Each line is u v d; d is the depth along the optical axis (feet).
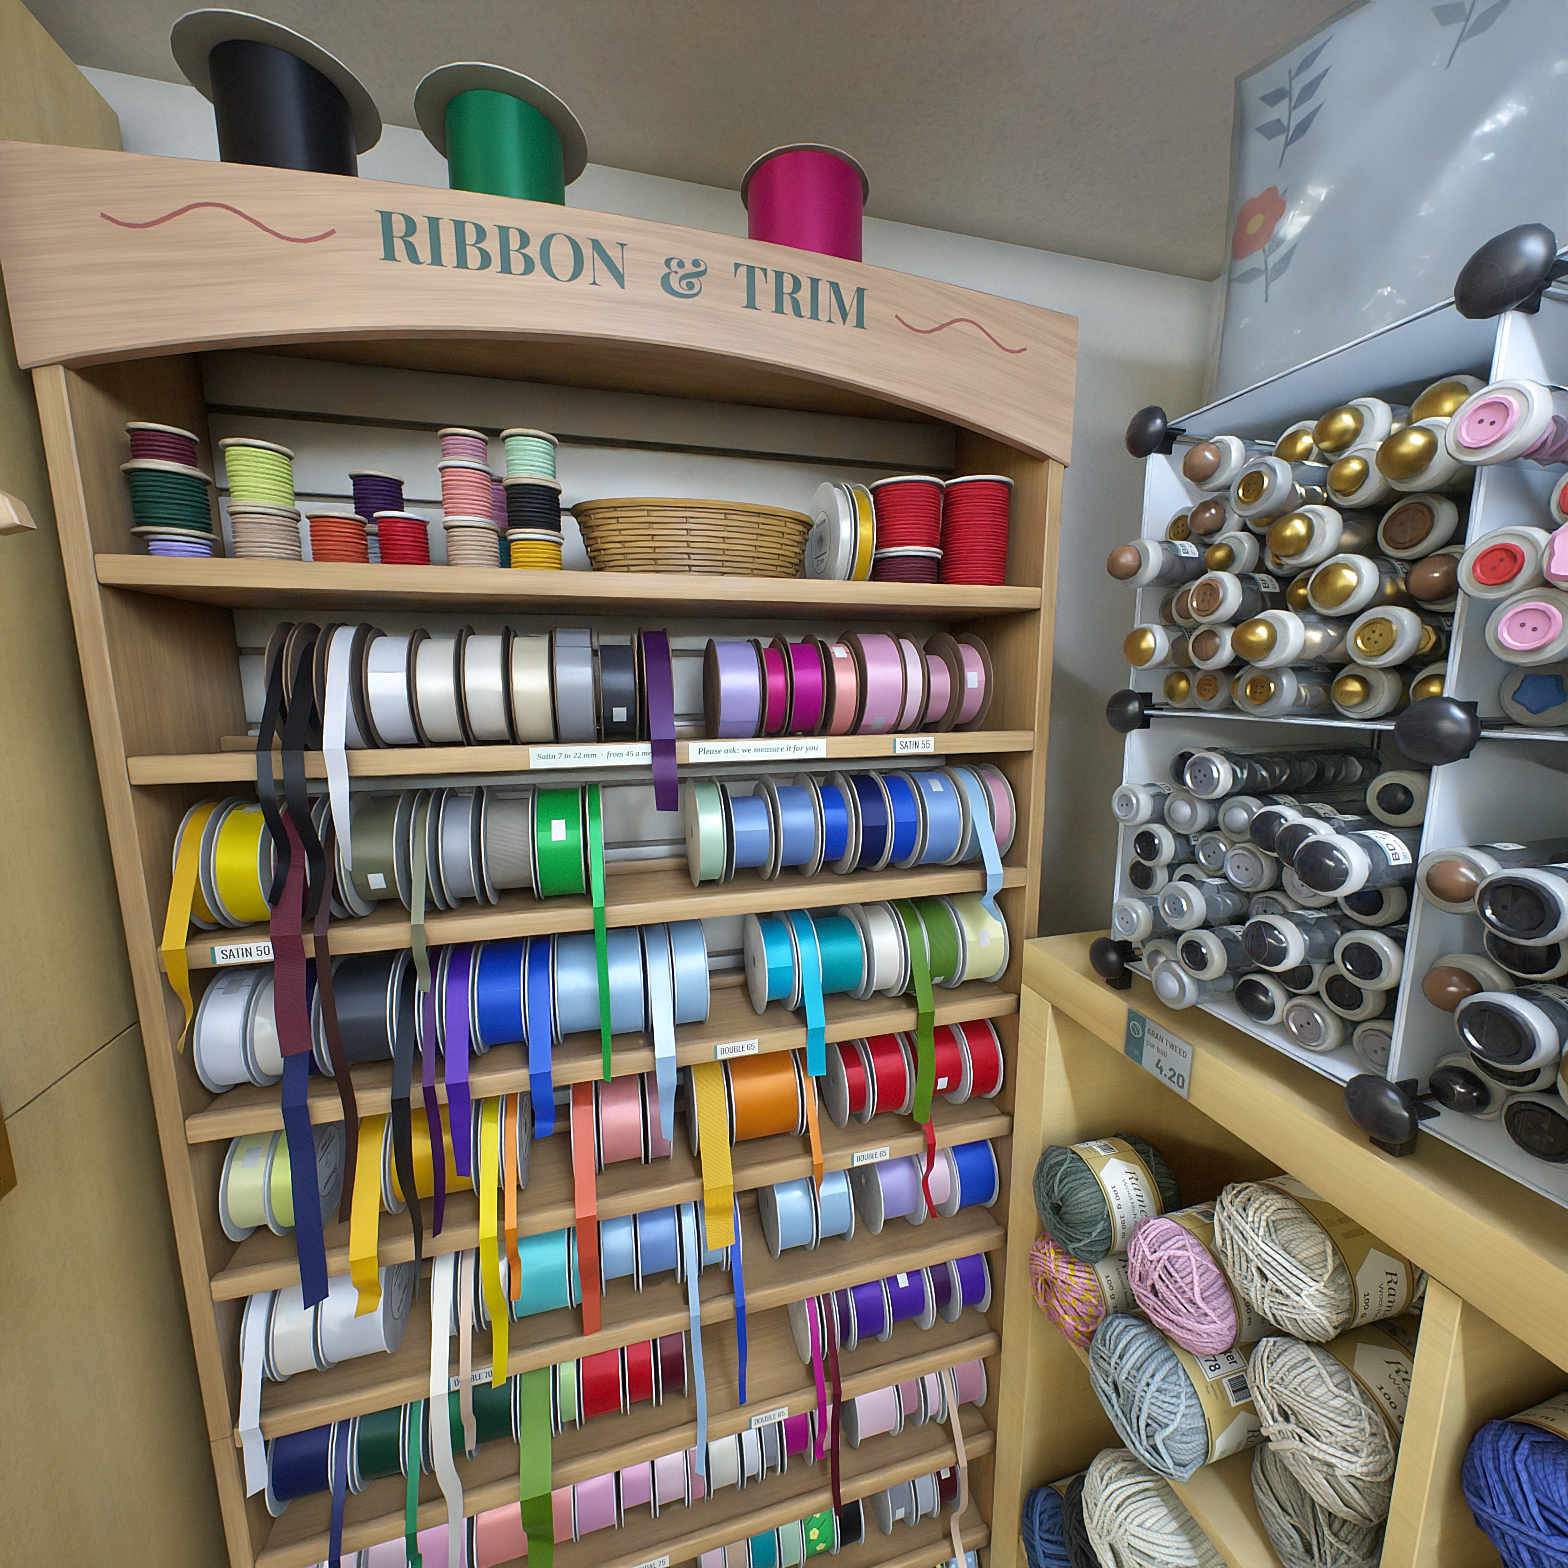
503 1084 2.057
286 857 1.791
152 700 1.796
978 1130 2.577
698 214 2.461
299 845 1.875
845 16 1.827
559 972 2.165
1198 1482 1.865
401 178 2.208
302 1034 1.866
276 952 1.821
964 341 2.033
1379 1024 1.534
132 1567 1.758
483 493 1.891
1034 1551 2.477
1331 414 1.349
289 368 2.153
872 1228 2.686
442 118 1.847
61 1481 1.553
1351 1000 1.428
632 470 2.473
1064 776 3.260
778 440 2.598
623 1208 2.226
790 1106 2.419
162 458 1.685
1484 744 1.249
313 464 2.209
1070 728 3.228
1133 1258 1.970
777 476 2.617
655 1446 2.398
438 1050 2.091
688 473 2.527
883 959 2.447
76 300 1.506
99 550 1.628
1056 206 2.571
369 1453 2.203
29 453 1.601
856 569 2.261
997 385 2.097
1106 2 1.792
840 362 1.906
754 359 1.834
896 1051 2.585
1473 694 1.221
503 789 2.549
